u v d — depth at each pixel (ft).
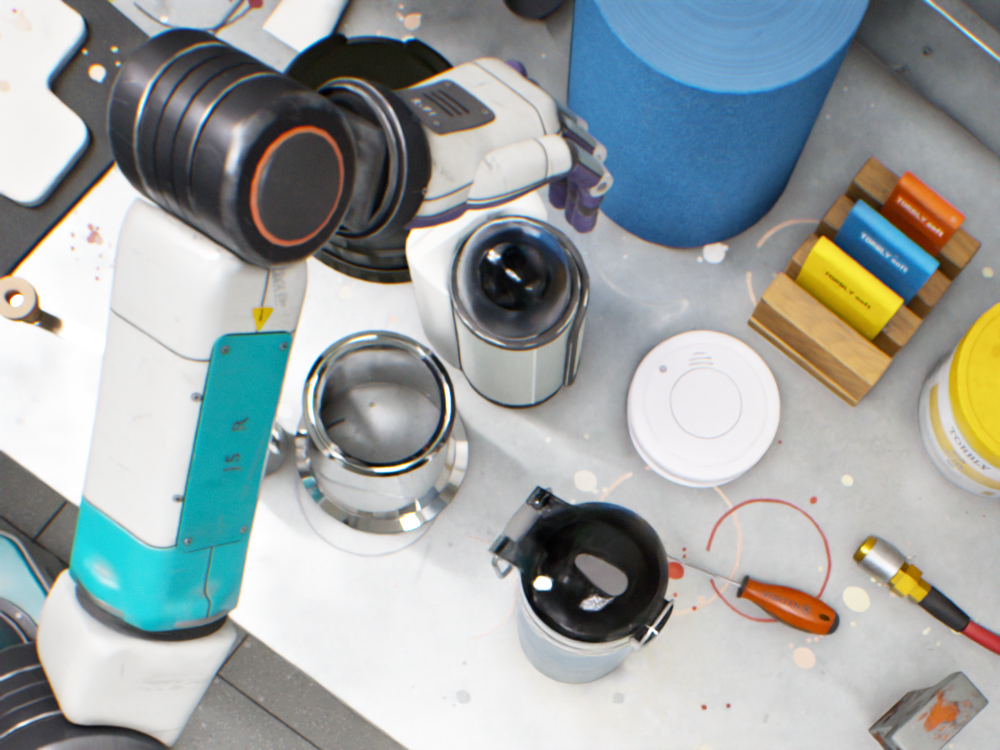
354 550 2.929
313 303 2.931
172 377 1.722
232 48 1.617
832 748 3.049
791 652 3.043
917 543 3.086
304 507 2.918
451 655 2.949
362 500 2.769
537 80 3.004
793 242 3.067
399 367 2.735
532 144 1.974
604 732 2.986
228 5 2.924
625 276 3.017
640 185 2.766
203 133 1.547
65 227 2.871
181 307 1.671
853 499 3.070
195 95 1.556
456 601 2.953
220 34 2.920
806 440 3.060
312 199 1.651
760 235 3.058
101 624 1.948
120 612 1.918
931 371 3.070
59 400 2.860
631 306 3.017
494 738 2.956
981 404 2.804
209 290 1.652
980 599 3.101
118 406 1.793
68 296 2.868
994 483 2.971
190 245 1.653
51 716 2.002
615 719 2.990
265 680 5.770
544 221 2.564
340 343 2.510
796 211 3.070
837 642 3.057
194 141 1.555
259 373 1.794
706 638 3.020
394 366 2.739
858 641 3.063
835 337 2.905
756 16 2.350
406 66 2.752
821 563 3.057
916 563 3.084
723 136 2.502
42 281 2.862
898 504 3.083
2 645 4.661
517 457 2.977
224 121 1.538
